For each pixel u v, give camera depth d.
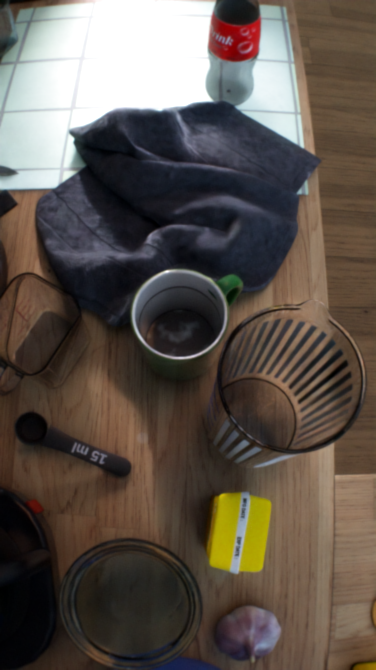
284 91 0.630
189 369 0.467
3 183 0.589
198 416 0.512
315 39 1.833
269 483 0.493
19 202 0.584
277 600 0.458
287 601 0.458
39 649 0.407
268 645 0.413
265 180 0.583
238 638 0.411
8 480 0.492
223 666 0.438
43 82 0.636
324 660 0.437
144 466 0.497
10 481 0.492
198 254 0.541
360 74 1.779
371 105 1.732
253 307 0.546
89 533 0.478
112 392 0.519
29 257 0.563
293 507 0.485
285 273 0.557
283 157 0.594
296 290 0.551
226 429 0.348
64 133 0.609
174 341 0.528
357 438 1.388
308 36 1.837
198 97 0.626
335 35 1.845
